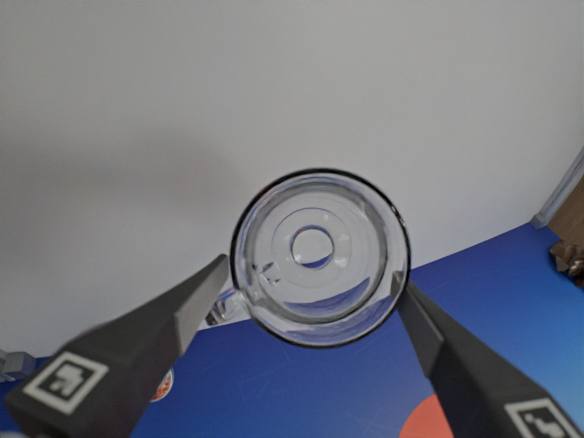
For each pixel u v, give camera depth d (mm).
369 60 228
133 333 67
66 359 51
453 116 310
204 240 308
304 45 202
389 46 223
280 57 203
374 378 396
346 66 226
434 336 81
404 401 366
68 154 189
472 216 521
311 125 257
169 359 77
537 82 318
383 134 293
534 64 292
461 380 62
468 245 624
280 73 212
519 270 578
